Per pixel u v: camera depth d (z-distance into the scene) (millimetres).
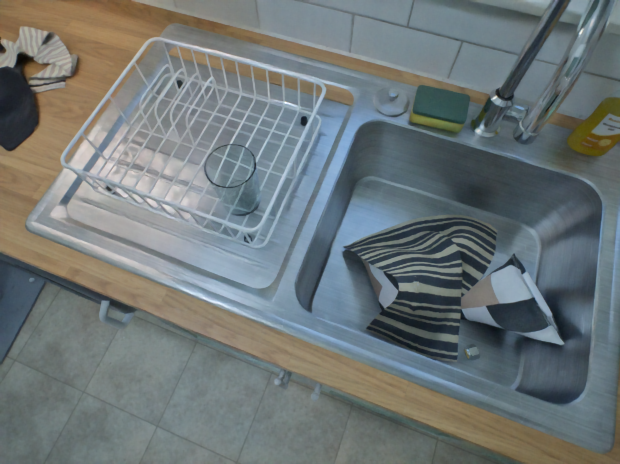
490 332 735
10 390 1397
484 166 728
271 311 583
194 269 612
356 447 1313
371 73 770
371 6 684
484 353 720
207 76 778
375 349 559
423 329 676
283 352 561
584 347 570
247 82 770
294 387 1392
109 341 1463
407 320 654
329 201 663
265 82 770
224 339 569
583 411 523
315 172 685
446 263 716
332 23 743
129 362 1432
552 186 708
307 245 624
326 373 549
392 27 705
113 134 722
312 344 565
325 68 774
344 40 767
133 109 748
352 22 725
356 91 749
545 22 509
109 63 791
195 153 705
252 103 724
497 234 814
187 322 580
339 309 756
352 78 763
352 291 770
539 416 521
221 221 543
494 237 771
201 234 641
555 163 680
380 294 719
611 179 666
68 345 1458
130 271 611
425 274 654
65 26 837
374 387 541
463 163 741
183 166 672
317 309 757
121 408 1369
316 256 698
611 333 562
